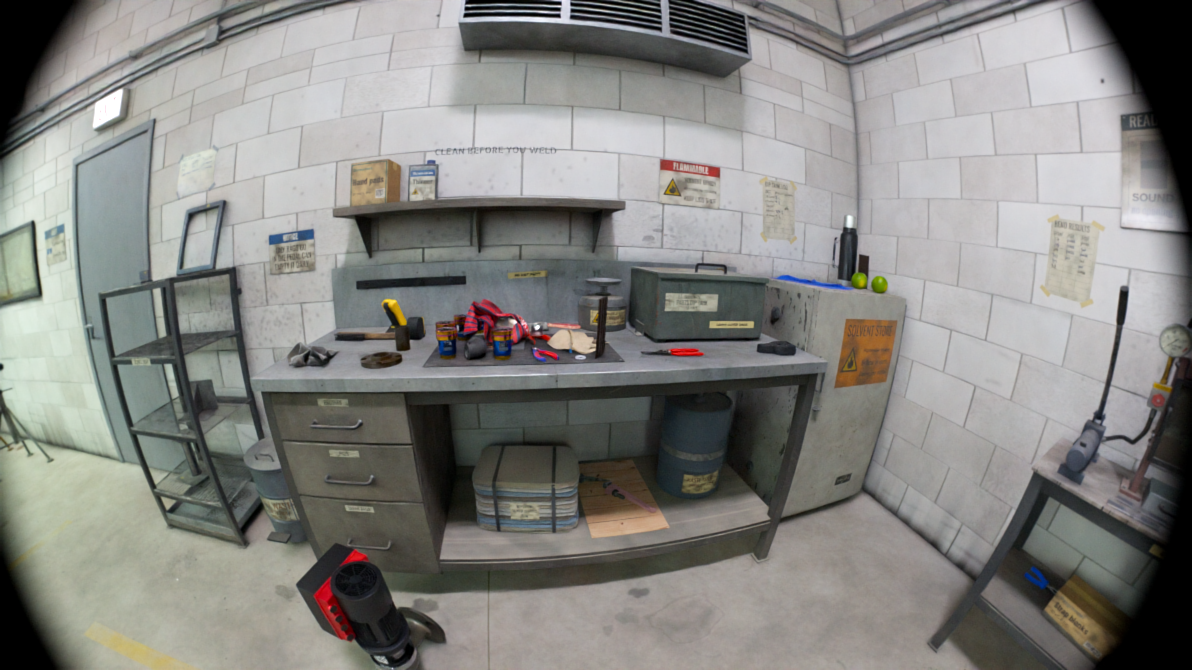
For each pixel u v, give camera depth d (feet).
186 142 3.499
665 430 5.064
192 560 3.144
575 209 4.762
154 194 3.541
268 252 4.424
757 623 3.546
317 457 3.123
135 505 3.512
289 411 2.963
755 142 5.254
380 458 3.238
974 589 2.128
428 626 3.184
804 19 4.539
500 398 3.345
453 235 4.930
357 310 4.823
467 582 4.264
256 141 3.907
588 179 5.040
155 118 3.118
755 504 4.753
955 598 2.887
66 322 3.321
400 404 3.146
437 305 5.019
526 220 5.051
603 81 4.679
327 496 3.240
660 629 3.639
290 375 2.913
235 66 3.374
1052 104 1.659
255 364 4.779
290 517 4.006
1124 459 1.245
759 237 5.675
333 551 2.667
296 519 4.063
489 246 5.056
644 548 4.127
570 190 5.042
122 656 1.302
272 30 3.361
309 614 3.174
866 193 5.582
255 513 4.614
